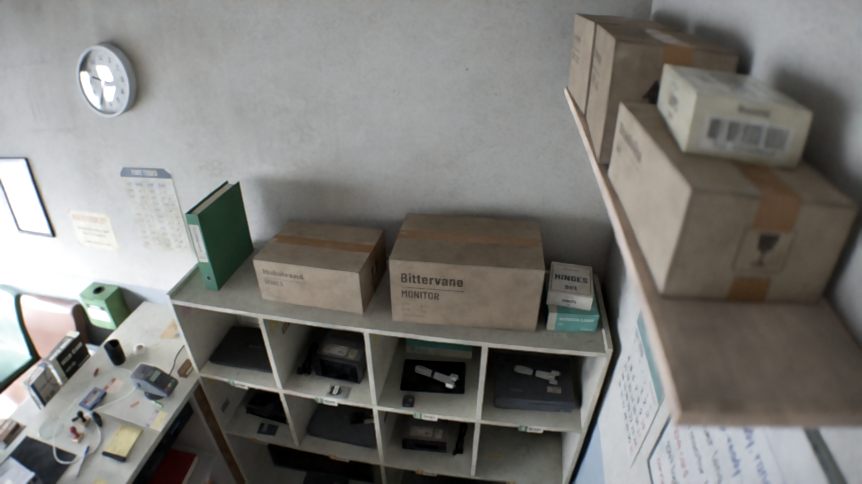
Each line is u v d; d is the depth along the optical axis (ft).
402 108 5.028
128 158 5.988
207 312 6.013
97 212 6.616
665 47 2.251
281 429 6.560
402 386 5.723
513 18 4.368
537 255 4.615
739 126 1.513
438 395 5.633
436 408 5.457
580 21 3.741
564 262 5.639
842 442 1.291
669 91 1.915
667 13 3.614
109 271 7.242
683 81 1.688
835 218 1.310
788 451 1.560
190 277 5.599
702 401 1.164
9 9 5.085
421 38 4.618
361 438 6.331
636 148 1.986
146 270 7.029
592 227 5.342
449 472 5.993
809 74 1.671
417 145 5.214
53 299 7.627
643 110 2.147
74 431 4.790
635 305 4.189
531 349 4.621
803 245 1.380
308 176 5.648
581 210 5.262
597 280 5.458
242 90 5.218
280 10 4.682
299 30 4.765
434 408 5.457
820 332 1.363
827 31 1.522
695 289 1.533
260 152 5.593
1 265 7.969
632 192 2.015
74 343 6.225
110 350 5.901
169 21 4.908
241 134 5.511
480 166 5.212
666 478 2.784
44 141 6.120
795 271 1.433
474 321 4.818
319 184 5.679
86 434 4.981
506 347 4.661
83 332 7.707
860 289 1.323
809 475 1.394
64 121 5.868
